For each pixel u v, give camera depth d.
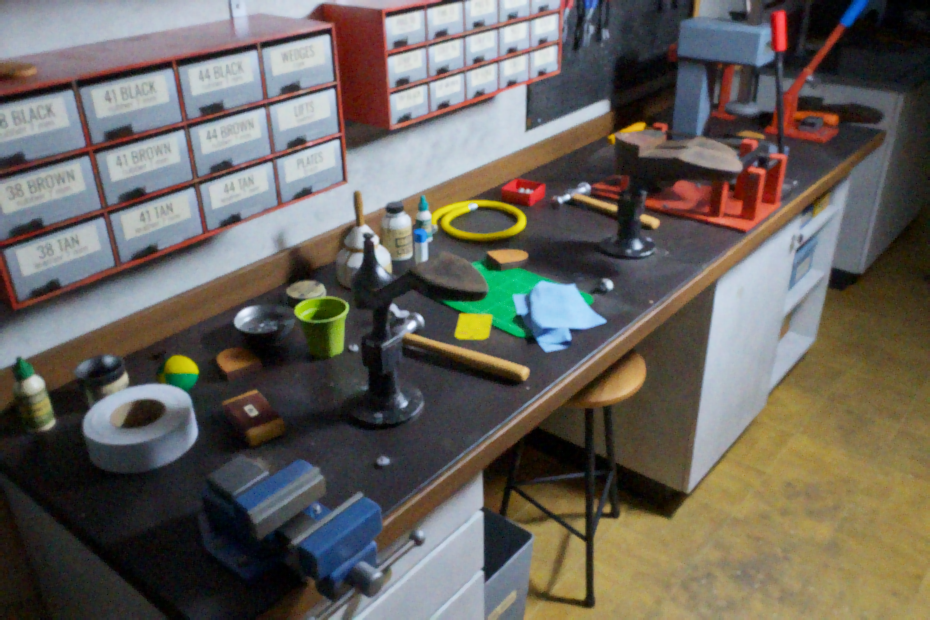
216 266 1.646
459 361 1.468
